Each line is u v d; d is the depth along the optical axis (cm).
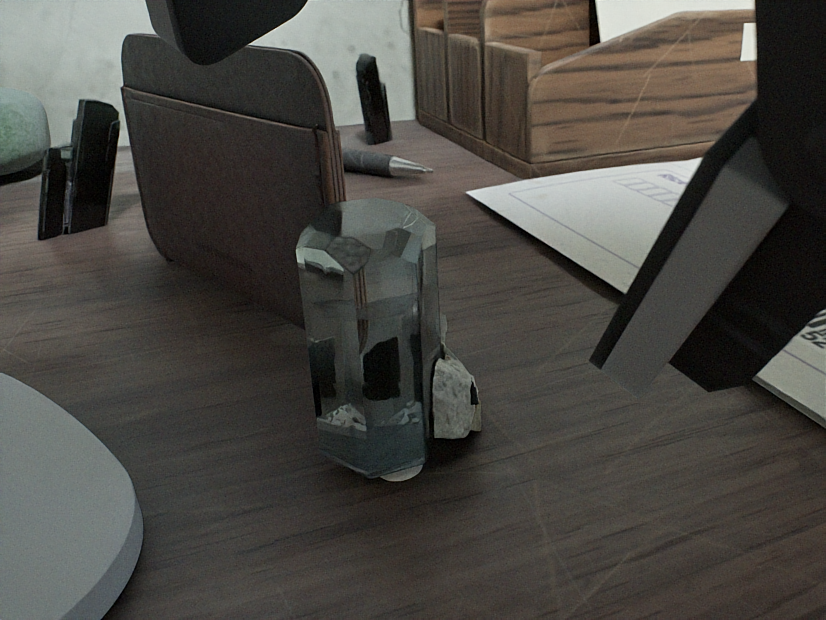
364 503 12.4
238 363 16.7
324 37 39.2
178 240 21.1
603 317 18.7
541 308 19.2
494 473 13.1
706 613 10.2
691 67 31.0
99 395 15.5
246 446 13.9
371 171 30.8
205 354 17.1
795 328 6.4
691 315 6.5
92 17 34.6
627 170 29.8
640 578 10.8
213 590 10.6
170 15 9.2
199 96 18.2
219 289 20.5
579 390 15.5
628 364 7.6
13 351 17.2
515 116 29.9
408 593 10.6
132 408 15.0
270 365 16.6
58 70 34.8
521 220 24.6
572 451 13.6
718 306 6.8
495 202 26.4
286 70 15.3
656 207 25.3
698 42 30.7
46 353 17.1
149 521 11.9
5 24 33.2
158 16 9.4
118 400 15.3
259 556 11.3
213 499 12.5
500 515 12.1
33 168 33.0
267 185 16.8
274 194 16.7
